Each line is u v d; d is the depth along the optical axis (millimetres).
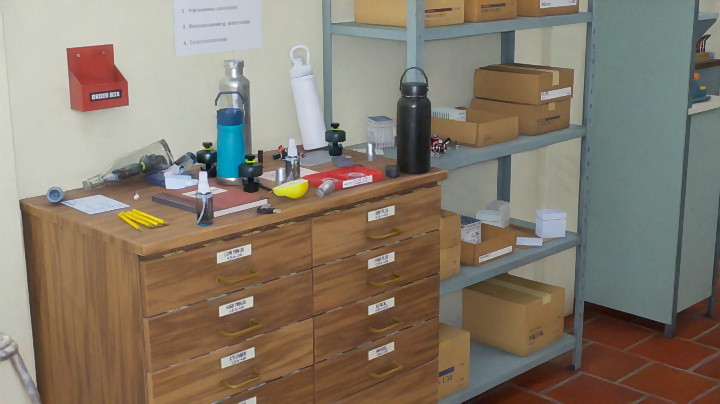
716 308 4381
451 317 3823
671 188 3932
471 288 3716
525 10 3326
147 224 2285
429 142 2758
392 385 2825
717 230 4187
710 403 3512
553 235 3618
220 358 2374
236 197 2468
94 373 2416
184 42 2787
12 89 2468
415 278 2815
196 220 2337
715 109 4001
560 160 4066
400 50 3386
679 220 3944
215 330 2351
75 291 2410
